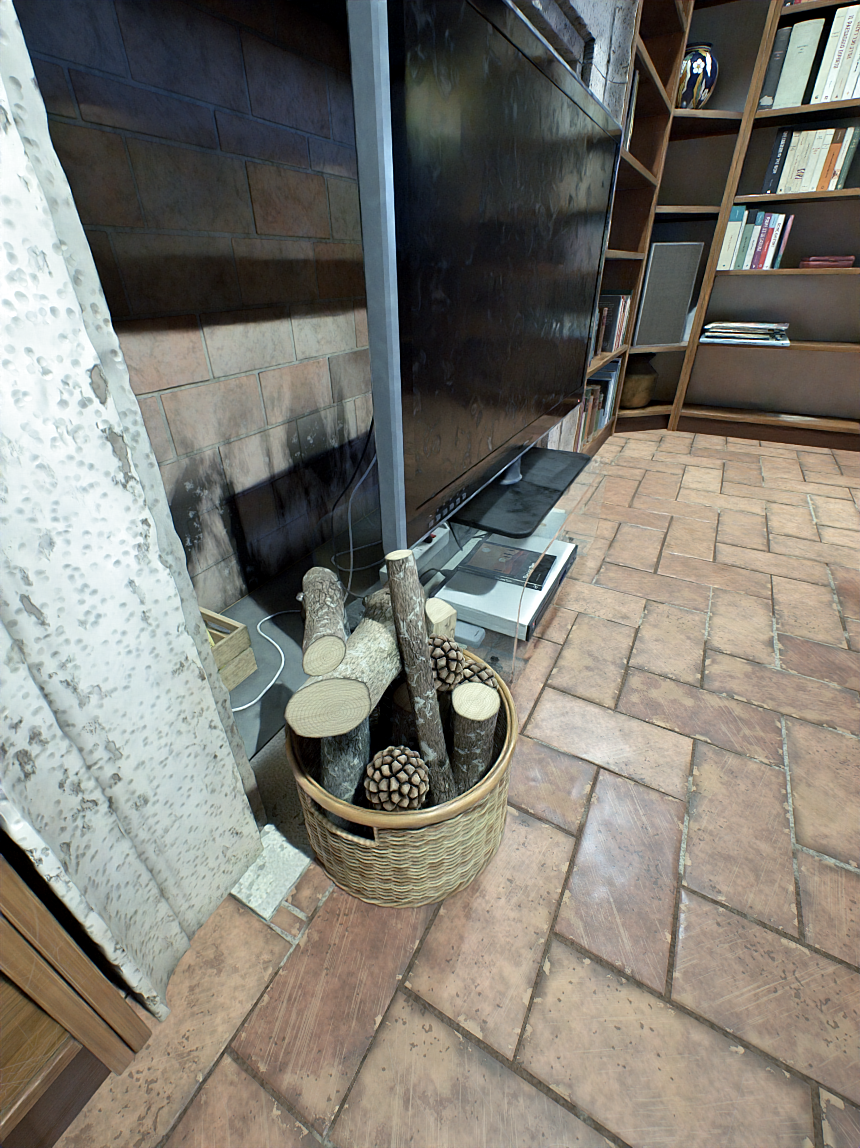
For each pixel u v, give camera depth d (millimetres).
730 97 1958
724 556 1386
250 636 1110
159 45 789
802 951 588
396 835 547
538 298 860
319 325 1247
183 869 566
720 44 1906
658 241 2275
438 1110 482
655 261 2065
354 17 395
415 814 534
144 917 522
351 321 1349
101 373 363
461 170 546
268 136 994
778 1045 518
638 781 787
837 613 1154
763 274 2009
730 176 1921
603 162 997
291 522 1334
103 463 381
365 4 387
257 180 997
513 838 710
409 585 519
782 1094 488
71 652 394
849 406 2214
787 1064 507
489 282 676
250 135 960
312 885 660
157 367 910
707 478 1893
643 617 1152
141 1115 482
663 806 749
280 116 1008
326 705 472
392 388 537
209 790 574
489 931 611
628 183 1780
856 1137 463
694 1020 537
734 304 2246
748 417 2263
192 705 519
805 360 2215
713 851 690
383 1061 512
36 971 393
